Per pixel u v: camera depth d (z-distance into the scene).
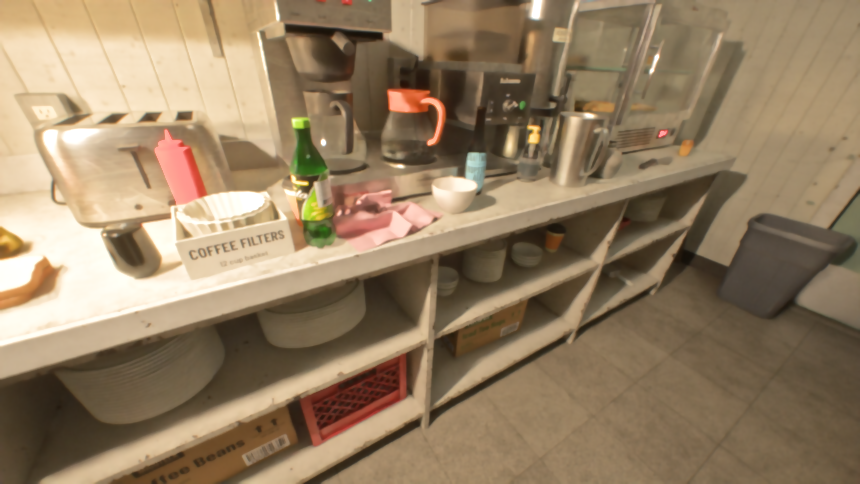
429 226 0.706
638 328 1.645
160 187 0.655
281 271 0.538
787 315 1.778
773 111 1.690
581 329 1.624
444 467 1.043
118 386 0.592
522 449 1.101
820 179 1.612
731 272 1.789
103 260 0.546
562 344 1.530
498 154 1.286
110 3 0.732
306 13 0.540
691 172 1.250
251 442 0.877
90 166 0.588
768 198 1.789
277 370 0.790
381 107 1.171
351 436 1.011
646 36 1.087
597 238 1.270
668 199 1.701
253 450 0.896
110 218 0.637
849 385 1.382
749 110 1.765
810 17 1.513
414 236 0.666
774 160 1.732
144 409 0.637
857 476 1.064
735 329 1.664
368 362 0.821
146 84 0.824
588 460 1.078
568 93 1.222
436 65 0.996
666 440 1.146
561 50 1.068
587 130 0.876
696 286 1.992
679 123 1.514
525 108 0.973
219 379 0.763
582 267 1.256
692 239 2.149
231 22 0.854
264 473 0.912
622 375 1.386
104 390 0.593
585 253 1.334
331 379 0.774
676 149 1.536
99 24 0.738
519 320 1.401
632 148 1.397
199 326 0.536
